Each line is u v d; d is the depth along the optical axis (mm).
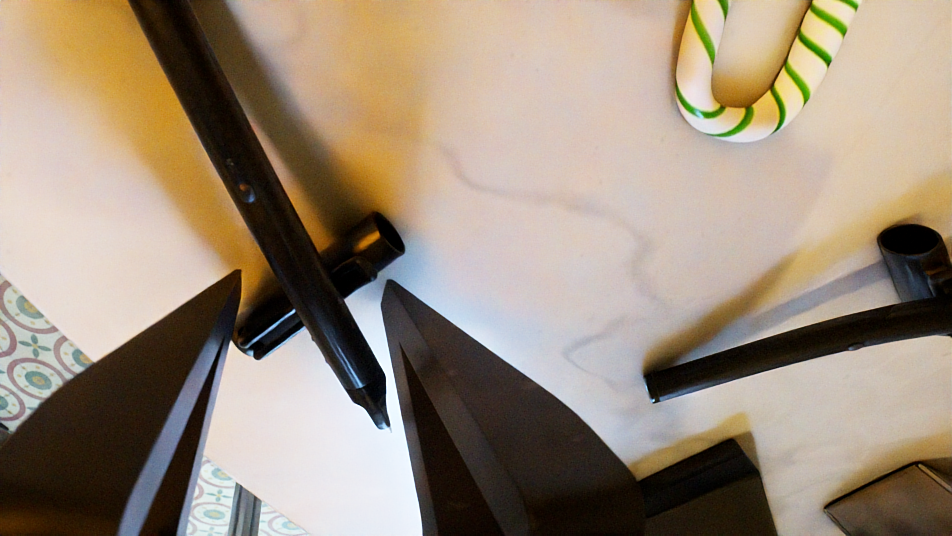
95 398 68
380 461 175
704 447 192
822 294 153
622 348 155
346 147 116
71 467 55
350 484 182
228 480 1491
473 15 103
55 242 123
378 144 116
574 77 111
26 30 97
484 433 75
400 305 118
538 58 108
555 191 125
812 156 125
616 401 169
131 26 99
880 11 107
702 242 137
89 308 134
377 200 123
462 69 109
